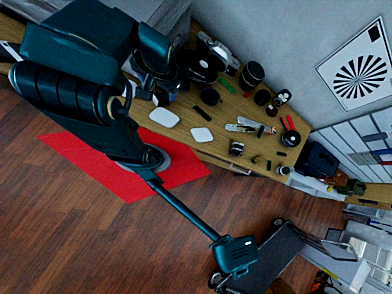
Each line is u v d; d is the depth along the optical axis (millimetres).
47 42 132
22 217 737
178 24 359
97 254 915
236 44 501
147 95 283
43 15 270
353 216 2774
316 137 950
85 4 162
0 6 243
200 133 496
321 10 359
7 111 677
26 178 730
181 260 1217
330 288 2688
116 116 173
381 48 398
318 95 624
